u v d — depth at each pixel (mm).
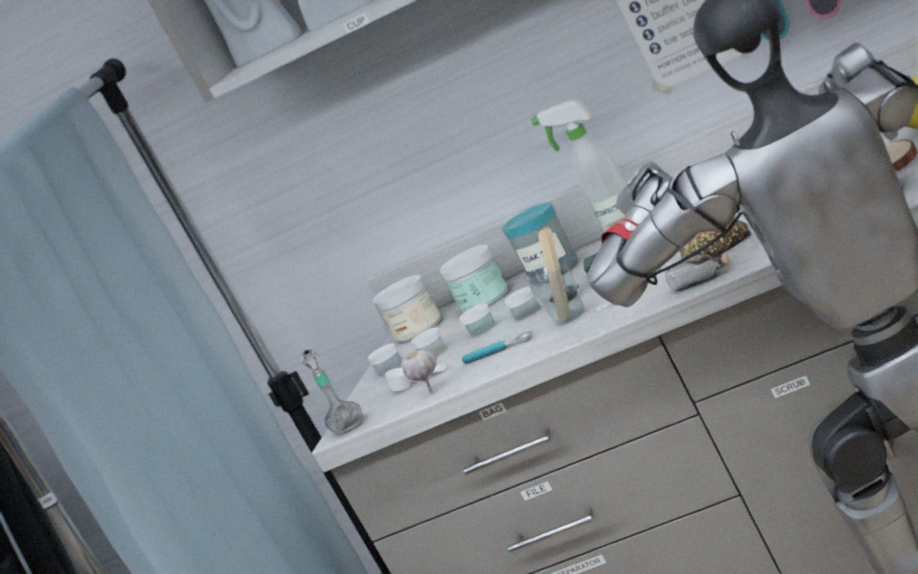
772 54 3016
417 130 3847
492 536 3598
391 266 3975
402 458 3559
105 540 4351
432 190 3894
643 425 3460
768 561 3535
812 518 3487
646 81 3738
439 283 3957
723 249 3432
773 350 3365
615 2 3684
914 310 3297
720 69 3000
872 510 3206
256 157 3920
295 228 3972
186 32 3611
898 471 3424
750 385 3398
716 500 3500
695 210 2982
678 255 3544
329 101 3849
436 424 3490
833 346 3346
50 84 3920
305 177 3923
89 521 4337
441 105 3818
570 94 3771
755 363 3380
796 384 3384
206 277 4047
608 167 3821
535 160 3837
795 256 3005
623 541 3562
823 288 3027
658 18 3683
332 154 3894
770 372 3392
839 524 3484
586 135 3695
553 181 3849
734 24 2897
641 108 3762
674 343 3387
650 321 3348
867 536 3218
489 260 3820
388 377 3602
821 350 3352
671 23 3683
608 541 3567
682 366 3403
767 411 3414
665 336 3384
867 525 3208
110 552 4362
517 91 3784
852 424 3140
